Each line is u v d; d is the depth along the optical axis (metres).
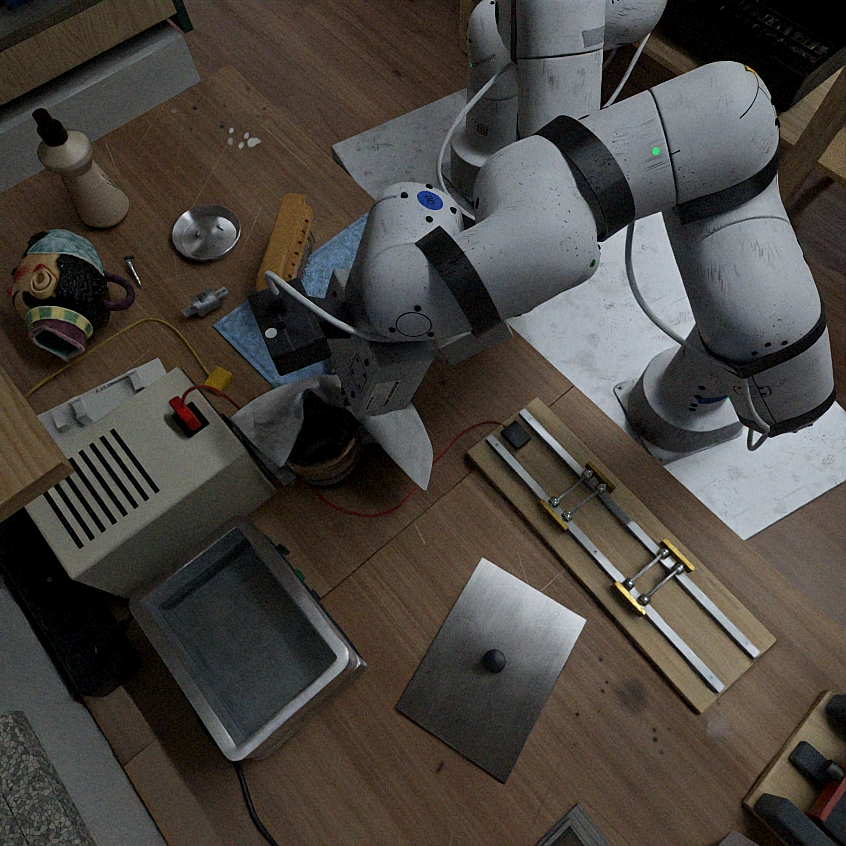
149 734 0.711
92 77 1.221
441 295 0.454
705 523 0.786
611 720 0.705
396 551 0.781
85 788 0.619
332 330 0.553
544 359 0.878
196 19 2.351
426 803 0.679
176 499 0.657
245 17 2.350
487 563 0.765
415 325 0.475
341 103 2.178
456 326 0.479
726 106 0.413
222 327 0.905
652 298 0.983
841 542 1.571
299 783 0.689
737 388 0.534
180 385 0.707
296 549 0.785
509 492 0.794
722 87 0.414
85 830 0.515
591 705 0.711
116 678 0.706
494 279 0.443
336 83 2.215
